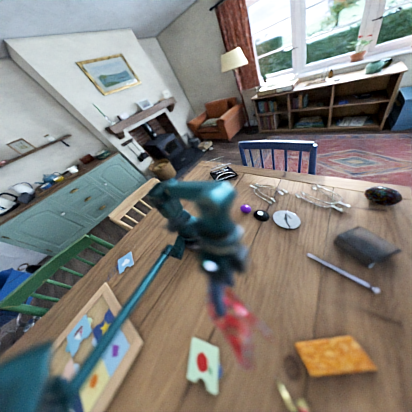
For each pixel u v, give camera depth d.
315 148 0.740
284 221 0.551
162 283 0.527
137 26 1.930
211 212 0.201
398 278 0.359
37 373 0.169
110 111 1.853
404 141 1.379
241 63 1.822
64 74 1.510
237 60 1.806
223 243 0.199
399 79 1.267
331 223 0.503
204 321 0.411
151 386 0.351
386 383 0.266
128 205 0.877
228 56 1.808
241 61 1.815
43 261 1.702
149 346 0.407
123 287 0.562
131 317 0.476
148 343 0.413
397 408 0.247
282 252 0.482
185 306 0.452
